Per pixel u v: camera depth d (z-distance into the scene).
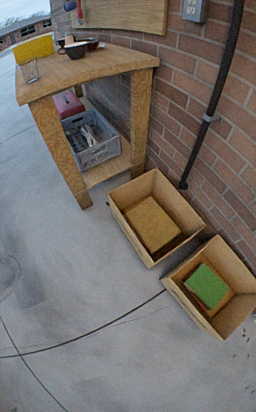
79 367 0.582
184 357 0.628
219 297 0.741
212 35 0.327
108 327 0.746
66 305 0.802
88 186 0.978
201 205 0.837
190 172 0.796
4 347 0.556
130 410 0.375
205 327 0.594
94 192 1.211
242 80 0.350
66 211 1.128
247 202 0.552
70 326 0.734
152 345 0.686
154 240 0.935
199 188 0.790
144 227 0.978
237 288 0.775
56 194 1.199
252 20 0.191
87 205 1.117
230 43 0.270
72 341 0.682
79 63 0.511
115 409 0.378
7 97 2.259
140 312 0.798
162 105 0.724
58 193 1.204
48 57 0.643
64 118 1.149
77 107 1.146
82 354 0.639
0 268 0.877
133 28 0.530
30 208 1.133
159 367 0.599
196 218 0.818
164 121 0.776
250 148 0.448
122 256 0.975
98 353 0.651
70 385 0.483
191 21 0.340
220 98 0.453
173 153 0.846
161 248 0.972
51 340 0.668
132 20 0.498
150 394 0.470
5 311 0.720
